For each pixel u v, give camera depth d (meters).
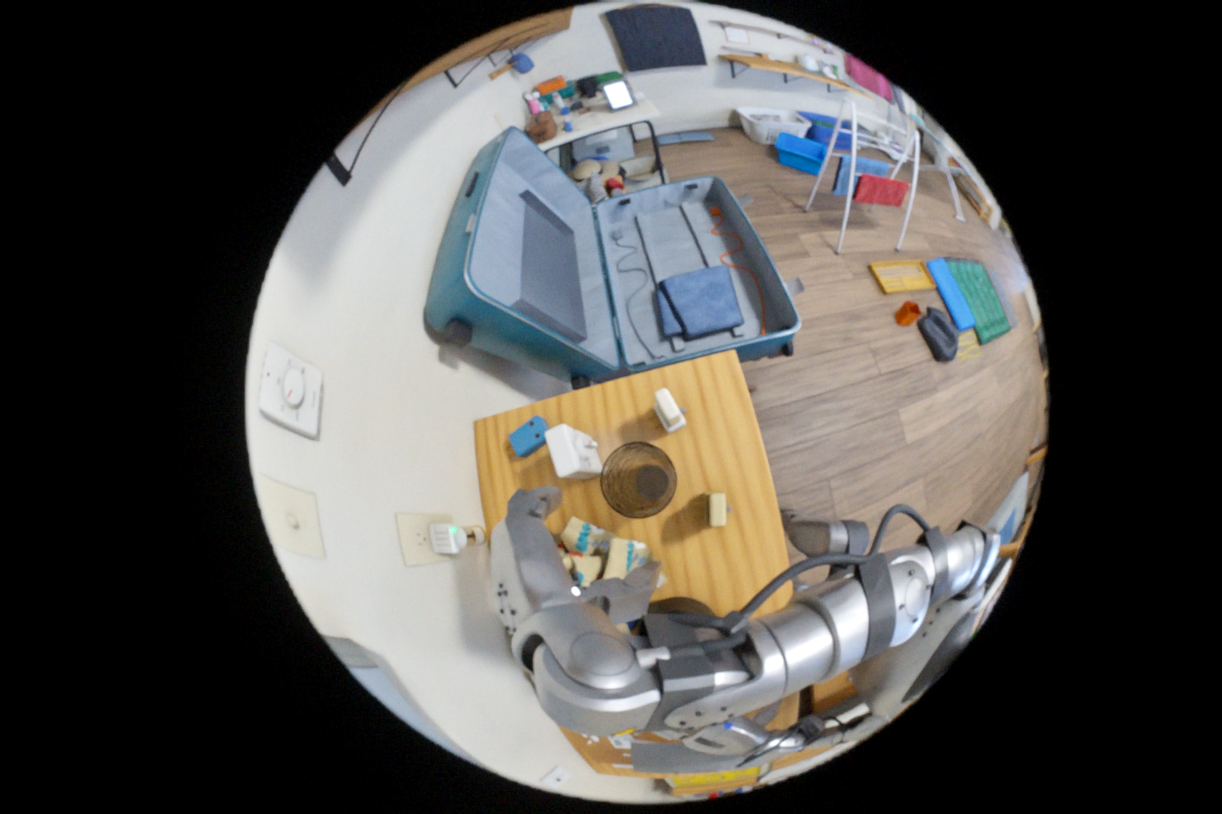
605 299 0.808
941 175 1.472
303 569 0.082
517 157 0.671
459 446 0.464
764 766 0.254
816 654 0.095
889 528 1.039
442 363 0.461
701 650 0.104
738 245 0.940
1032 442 0.659
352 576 0.168
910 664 0.116
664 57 1.076
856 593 0.115
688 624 0.124
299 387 0.143
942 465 1.033
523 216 0.728
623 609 0.172
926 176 1.488
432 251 0.447
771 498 0.403
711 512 0.346
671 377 0.472
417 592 0.263
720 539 0.401
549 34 0.571
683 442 0.445
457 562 0.367
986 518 0.816
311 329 0.178
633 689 0.085
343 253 0.219
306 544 0.109
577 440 0.384
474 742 0.122
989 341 1.032
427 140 0.353
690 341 0.881
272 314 0.084
